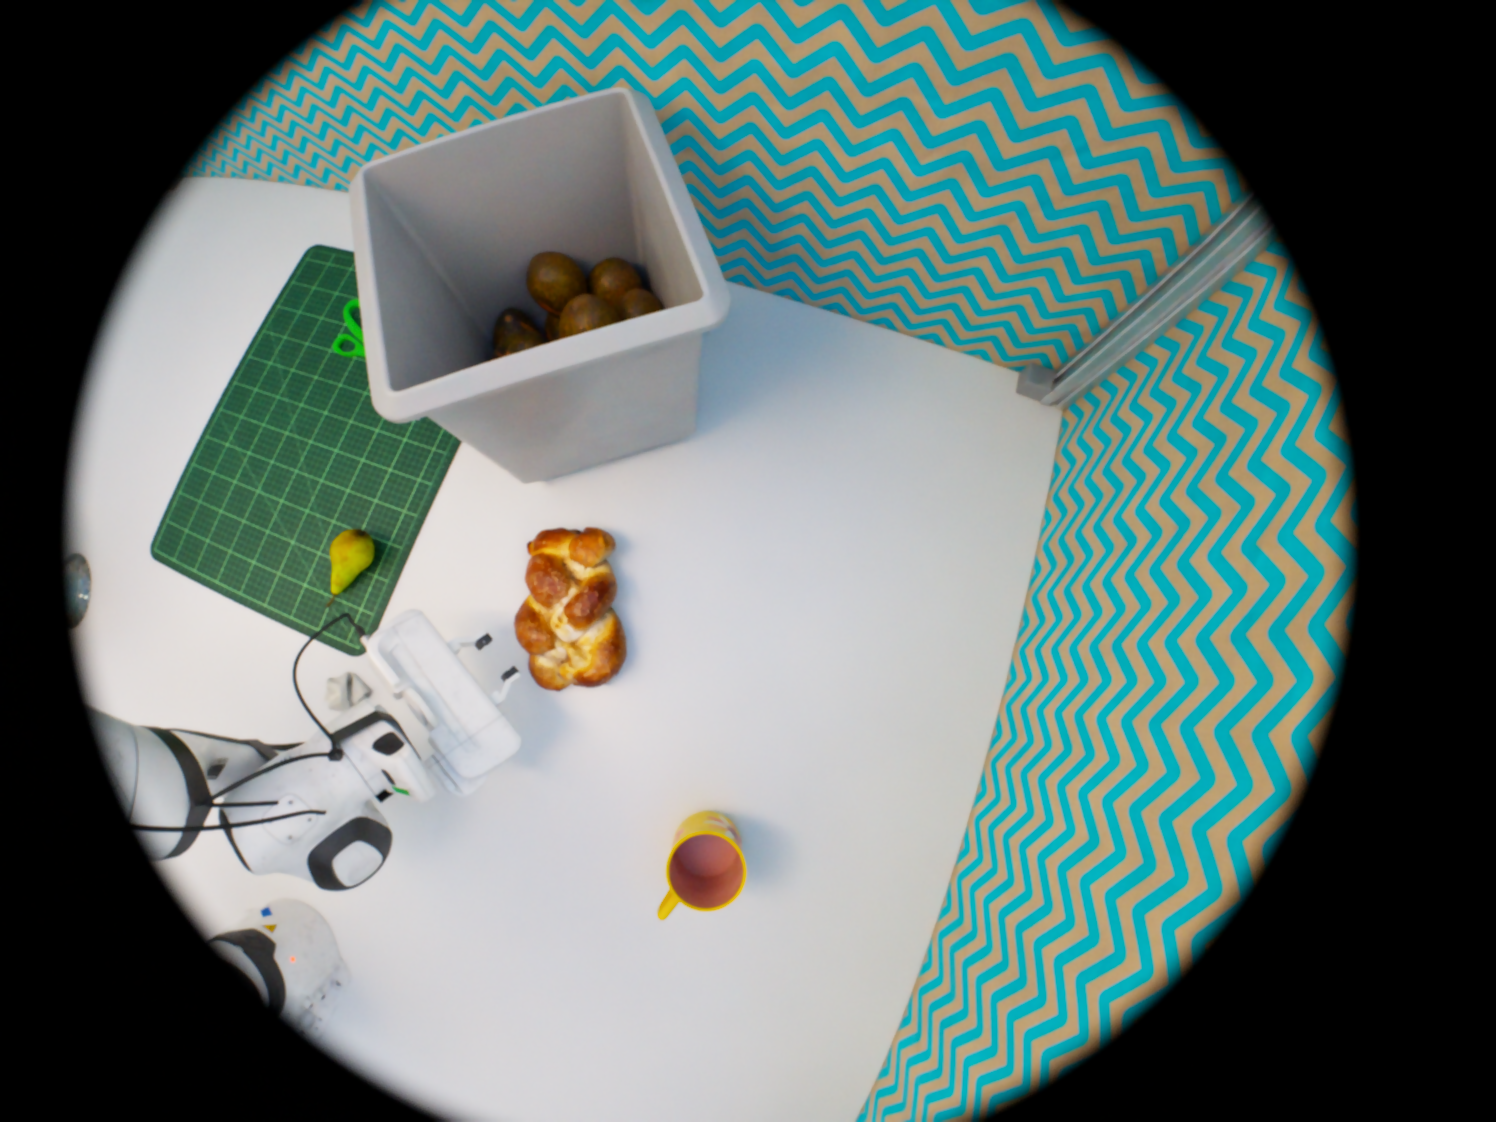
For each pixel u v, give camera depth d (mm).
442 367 577
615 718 716
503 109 649
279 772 462
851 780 697
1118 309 631
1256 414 416
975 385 814
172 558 765
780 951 652
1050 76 412
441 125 702
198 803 366
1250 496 404
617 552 763
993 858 597
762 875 673
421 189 547
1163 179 453
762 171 634
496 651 736
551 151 557
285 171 888
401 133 734
